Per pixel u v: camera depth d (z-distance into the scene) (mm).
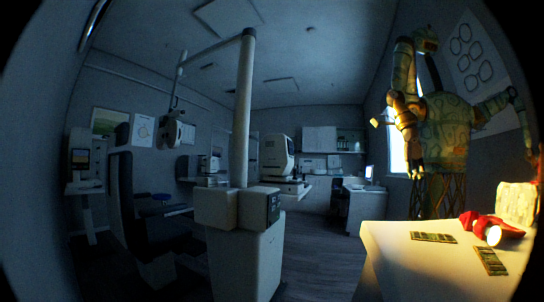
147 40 1327
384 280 86
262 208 670
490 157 208
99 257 928
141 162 2221
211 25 1324
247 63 779
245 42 774
